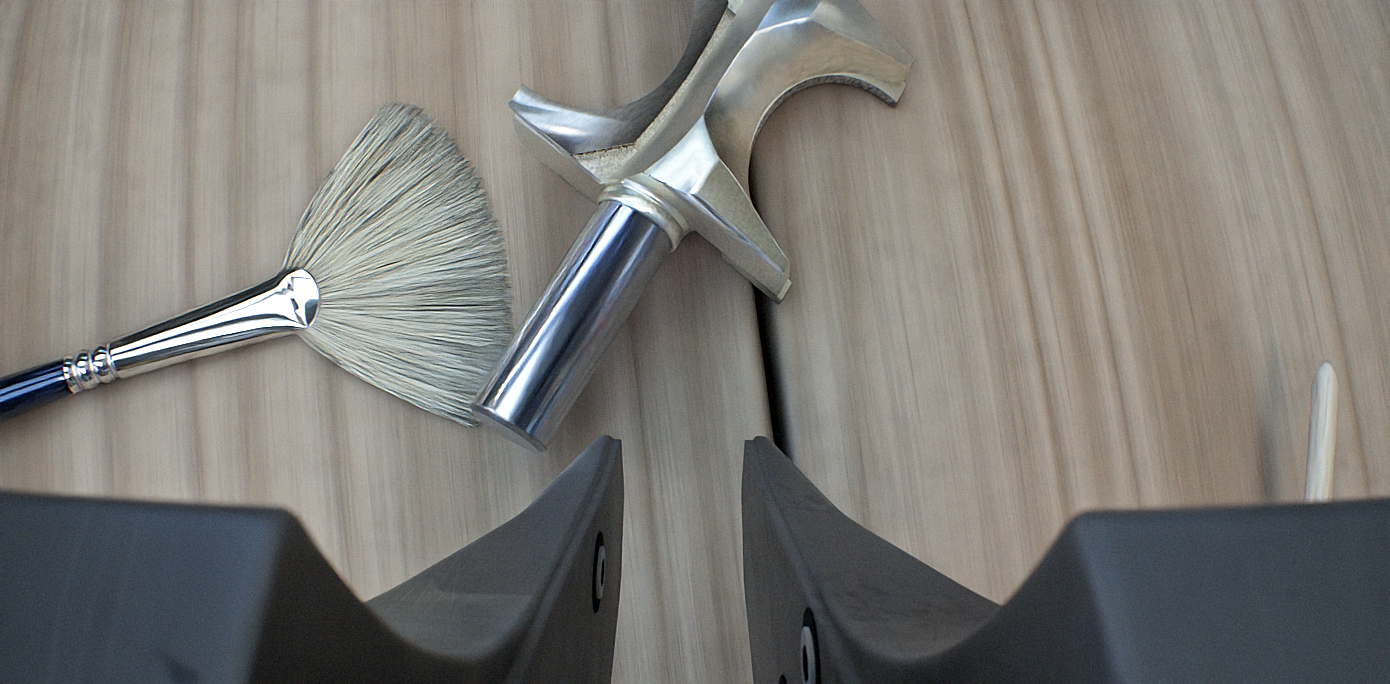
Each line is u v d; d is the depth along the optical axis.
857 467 0.190
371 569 0.183
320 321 0.188
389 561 0.184
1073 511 0.190
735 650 0.184
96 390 0.186
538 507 0.111
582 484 0.120
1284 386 0.197
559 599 0.089
